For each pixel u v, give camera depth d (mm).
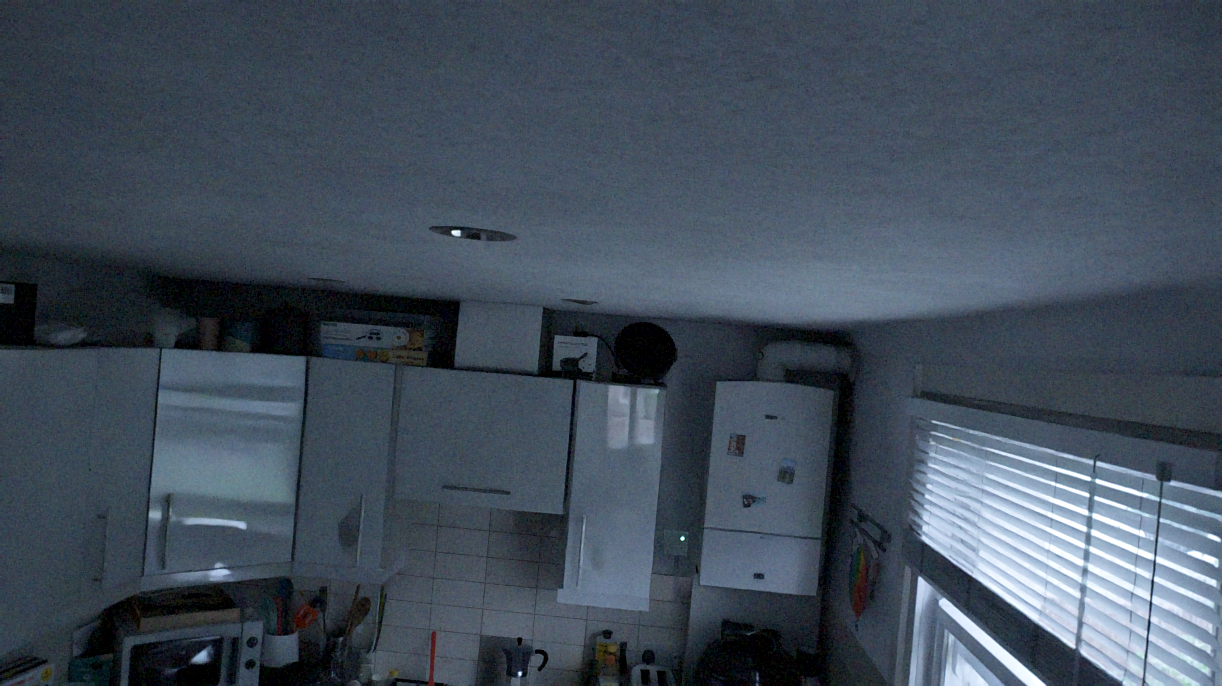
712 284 1515
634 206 761
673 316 2973
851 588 2683
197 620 3006
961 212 659
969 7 293
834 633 2967
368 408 3020
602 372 3307
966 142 462
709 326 3286
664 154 551
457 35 364
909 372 2375
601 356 3307
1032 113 402
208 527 2840
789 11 310
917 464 2147
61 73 478
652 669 3133
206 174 785
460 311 3063
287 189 834
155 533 2734
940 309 1637
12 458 2081
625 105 448
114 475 2530
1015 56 334
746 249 993
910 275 1112
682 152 542
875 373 2746
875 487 2627
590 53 373
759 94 410
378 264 1720
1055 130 426
